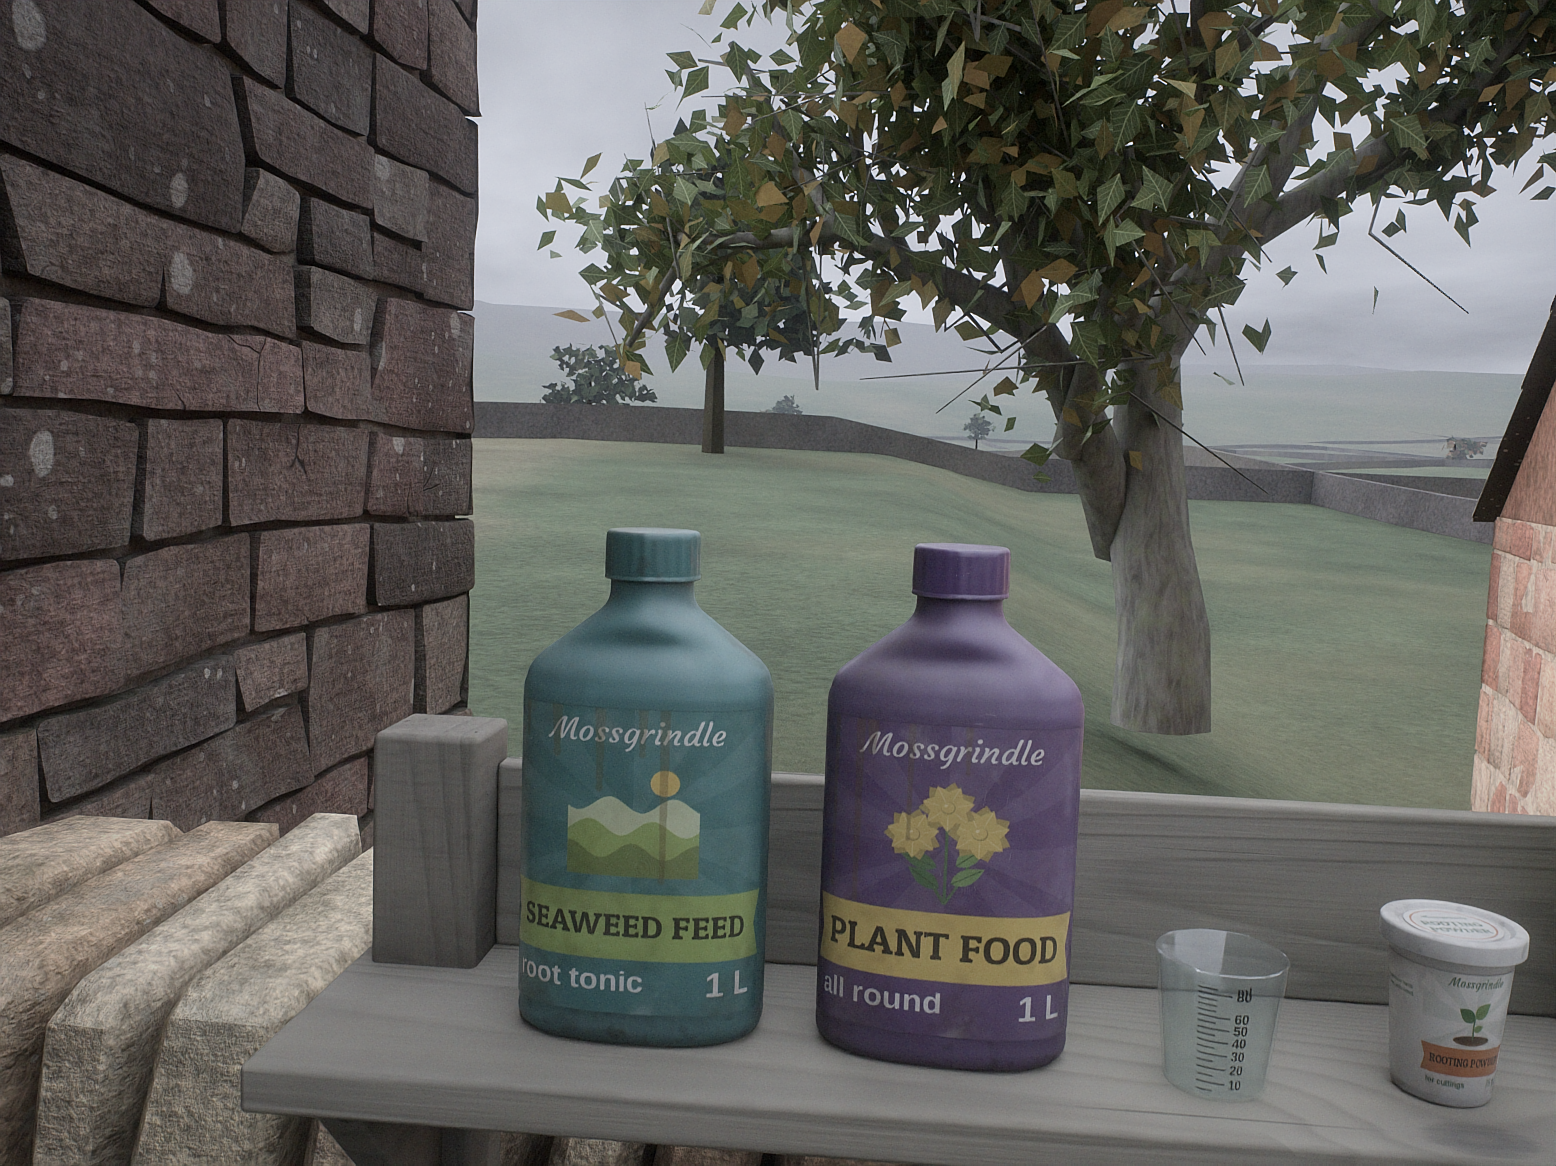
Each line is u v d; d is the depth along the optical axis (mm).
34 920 870
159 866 987
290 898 973
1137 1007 646
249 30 1502
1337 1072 584
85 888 932
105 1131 784
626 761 568
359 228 1805
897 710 560
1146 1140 524
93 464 1240
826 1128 535
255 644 1593
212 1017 768
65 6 1173
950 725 556
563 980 582
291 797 1689
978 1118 532
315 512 1723
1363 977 659
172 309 1371
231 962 815
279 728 1664
